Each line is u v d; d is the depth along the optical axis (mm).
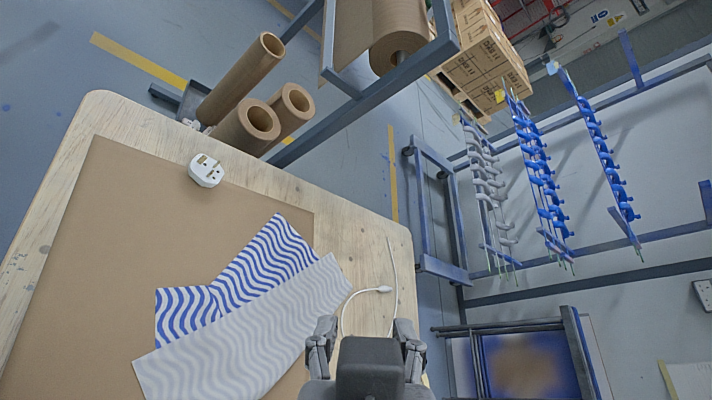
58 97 1112
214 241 554
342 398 113
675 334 1634
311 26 2303
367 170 2216
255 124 962
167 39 1476
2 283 368
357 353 122
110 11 1333
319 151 1945
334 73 606
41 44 1127
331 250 733
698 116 1850
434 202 2720
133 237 472
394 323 232
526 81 3719
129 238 468
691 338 1592
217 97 1170
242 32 1817
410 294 878
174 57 1472
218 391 476
